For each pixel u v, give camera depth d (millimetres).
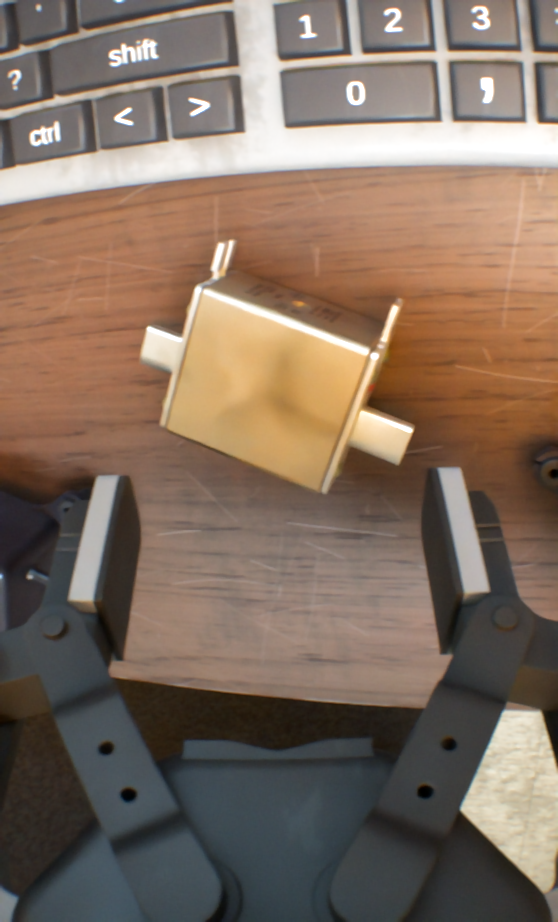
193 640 275
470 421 211
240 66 174
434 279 197
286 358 187
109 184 200
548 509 214
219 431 201
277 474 201
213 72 176
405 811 97
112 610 144
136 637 283
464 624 133
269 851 99
